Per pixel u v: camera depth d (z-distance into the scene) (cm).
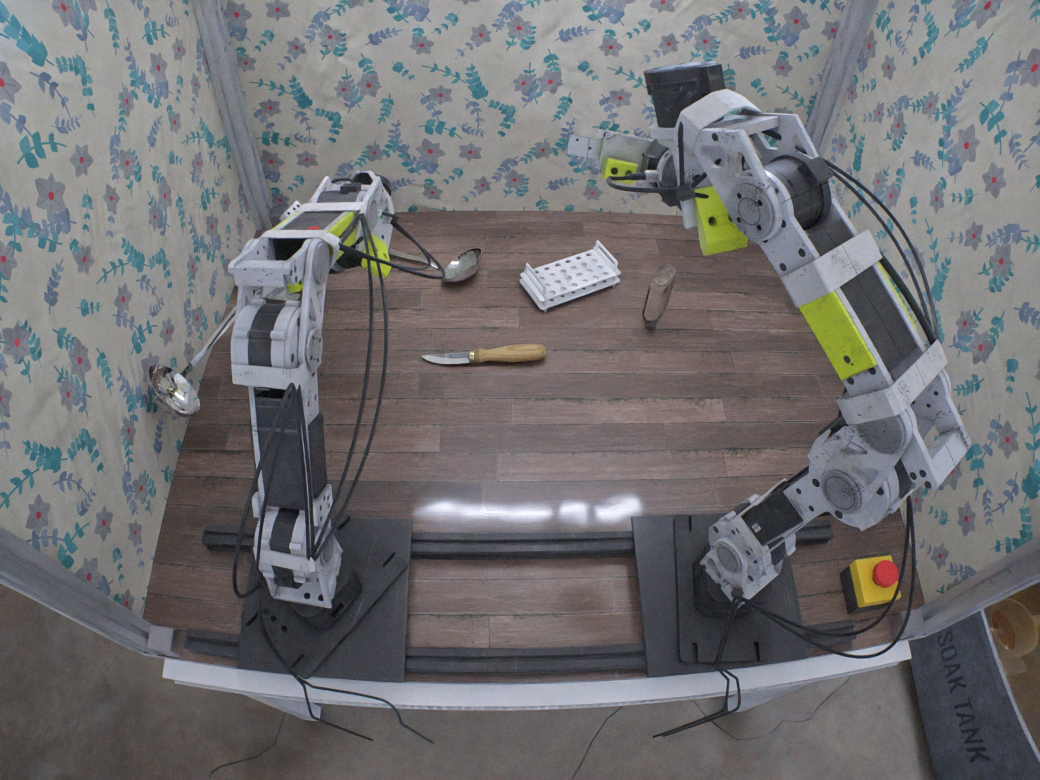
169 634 71.7
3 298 49.7
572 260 115.1
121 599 71.0
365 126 110.3
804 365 106.4
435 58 99.3
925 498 82.3
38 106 51.9
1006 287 63.6
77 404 64.0
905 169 83.7
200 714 142.7
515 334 108.5
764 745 142.8
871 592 75.8
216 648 71.8
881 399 38.2
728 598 70.3
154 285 83.3
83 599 58.5
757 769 138.9
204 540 80.9
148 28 70.4
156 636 71.3
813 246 39.8
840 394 102.7
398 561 79.1
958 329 74.4
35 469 55.1
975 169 67.0
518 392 101.2
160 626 72.3
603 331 109.4
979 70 63.7
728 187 42.6
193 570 81.1
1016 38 58.1
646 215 129.6
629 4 90.9
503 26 94.6
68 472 61.6
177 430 92.0
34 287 54.6
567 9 92.0
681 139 43.7
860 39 88.5
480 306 112.2
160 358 86.3
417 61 99.6
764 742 143.3
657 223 128.1
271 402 59.4
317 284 57.7
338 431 96.0
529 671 74.3
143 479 80.4
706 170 43.7
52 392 58.8
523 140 114.6
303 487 57.4
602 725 147.8
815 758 139.4
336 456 93.3
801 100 104.5
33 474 54.7
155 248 82.7
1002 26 59.7
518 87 104.9
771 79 101.4
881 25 82.8
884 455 40.3
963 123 68.0
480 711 149.7
